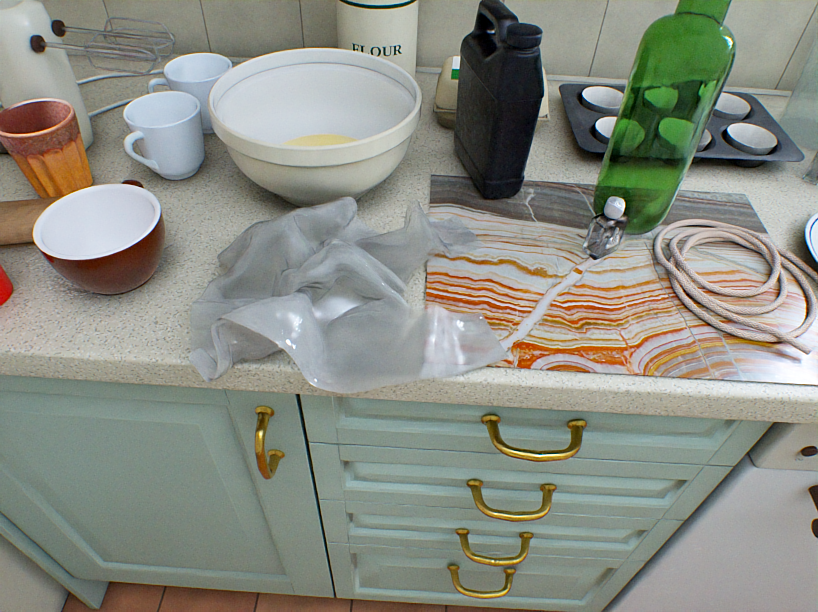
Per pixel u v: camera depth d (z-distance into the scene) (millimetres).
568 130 816
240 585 1056
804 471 647
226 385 532
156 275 585
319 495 767
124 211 591
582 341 542
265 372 515
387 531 856
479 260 615
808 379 520
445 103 769
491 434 598
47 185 639
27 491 813
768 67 895
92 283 527
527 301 576
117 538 922
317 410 619
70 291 565
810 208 709
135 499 810
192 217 651
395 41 770
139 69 902
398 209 675
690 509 748
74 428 675
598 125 778
